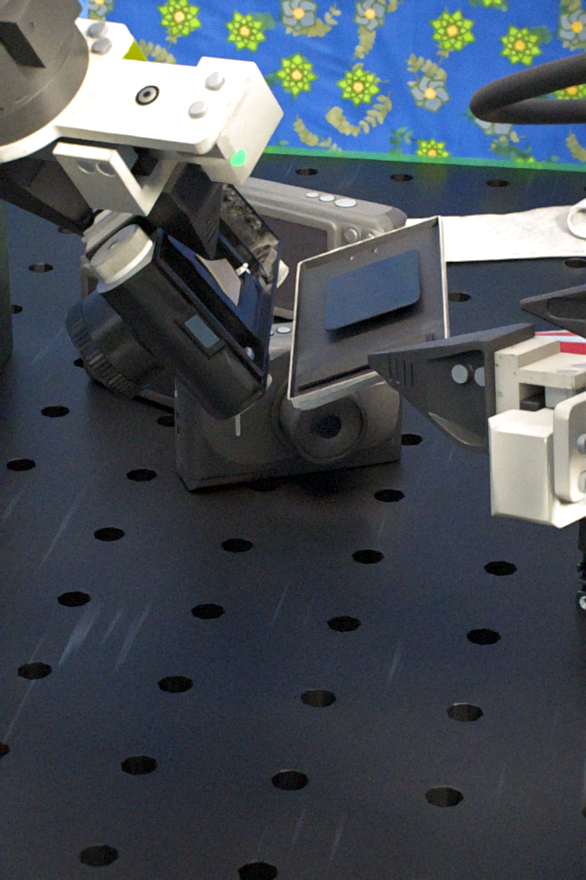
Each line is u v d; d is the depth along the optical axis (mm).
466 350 752
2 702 902
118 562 993
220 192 854
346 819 837
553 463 726
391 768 864
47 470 1065
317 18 1376
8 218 1325
